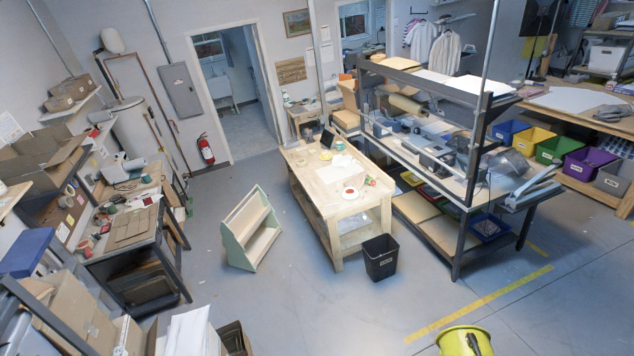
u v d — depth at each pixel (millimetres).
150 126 3825
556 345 2087
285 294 2759
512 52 5592
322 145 3403
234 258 2997
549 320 2231
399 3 4713
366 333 2351
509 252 2779
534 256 2704
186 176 4833
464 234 2273
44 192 1929
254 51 4692
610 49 3363
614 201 2945
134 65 3852
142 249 2988
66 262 2047
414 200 3216
